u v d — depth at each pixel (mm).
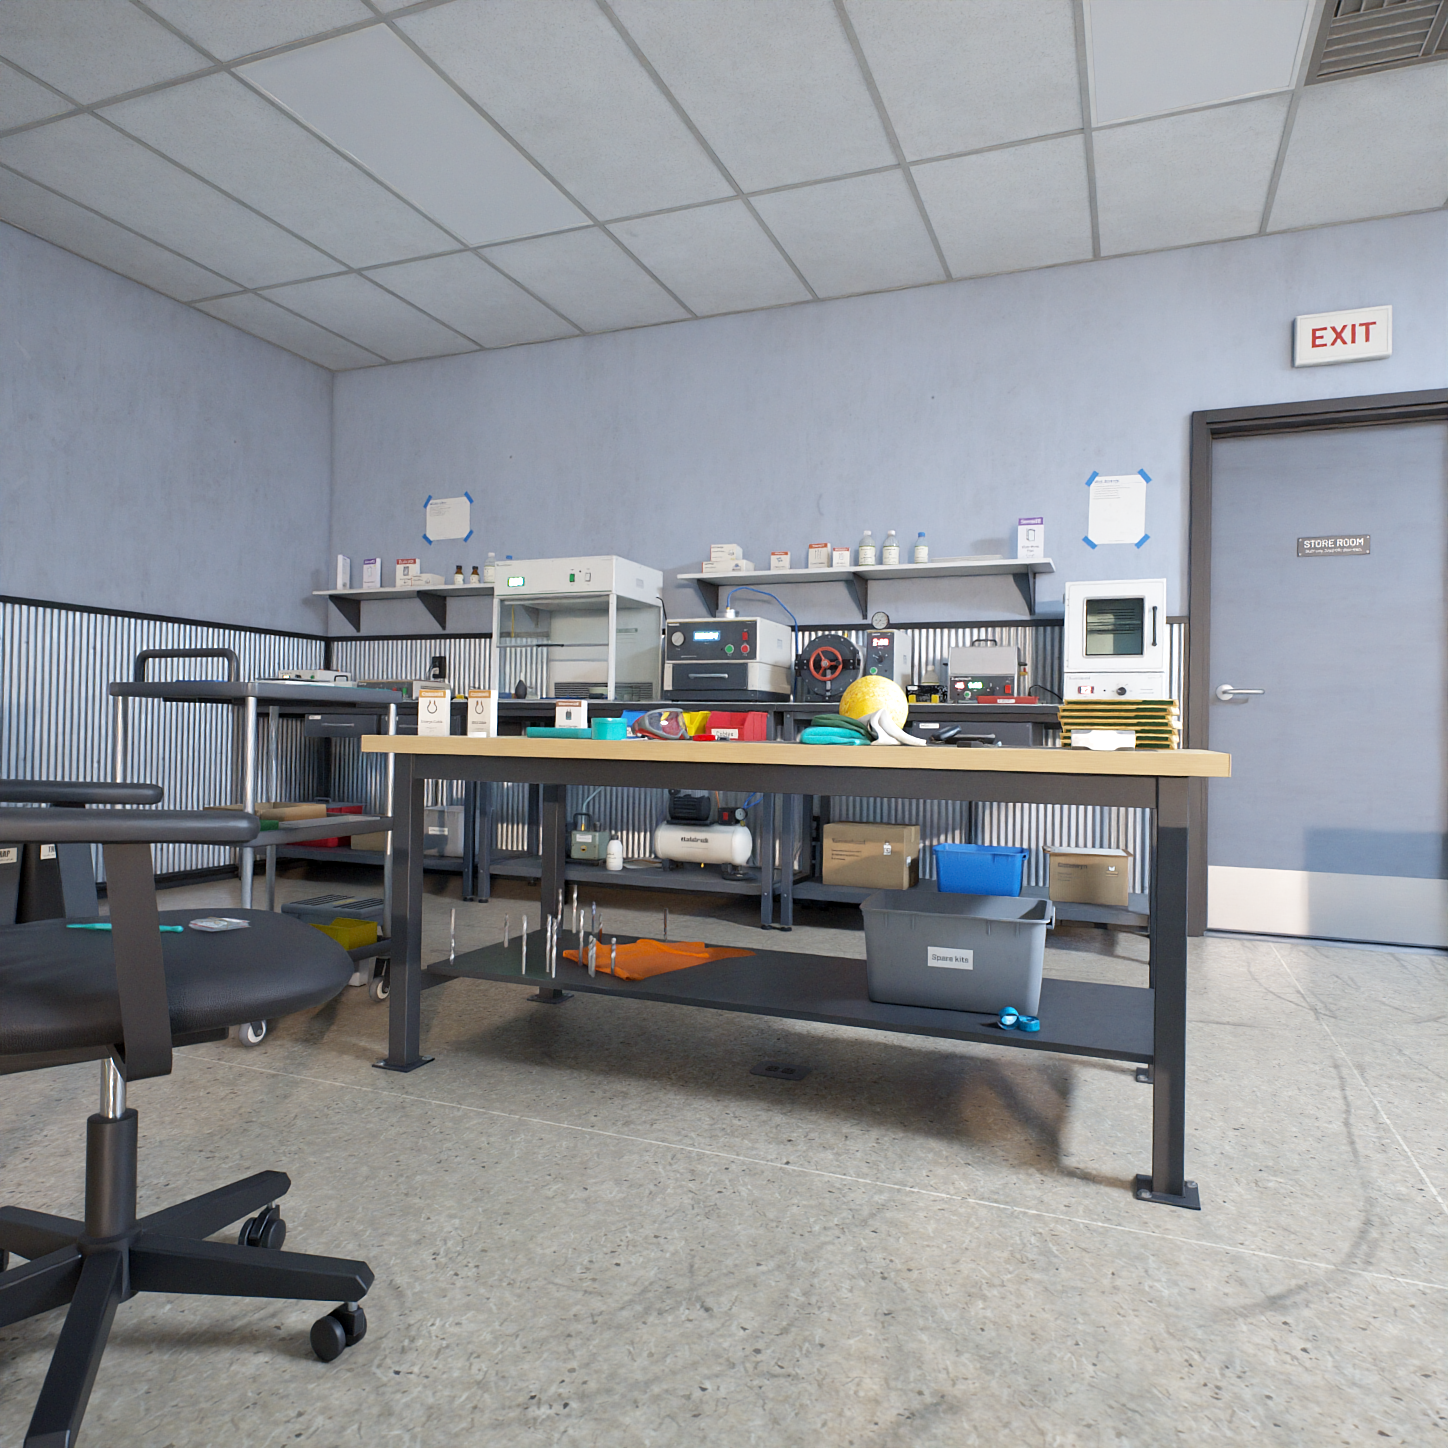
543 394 5191
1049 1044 1863
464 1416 1142
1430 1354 1290
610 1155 1850
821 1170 1802
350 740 5593
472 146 3465
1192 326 4069
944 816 4388
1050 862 3774
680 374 4906
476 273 4440
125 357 4535
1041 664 4243
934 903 2335
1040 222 3916
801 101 3192
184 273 4490
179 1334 1286
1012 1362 1258
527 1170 1781
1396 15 2778
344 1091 2150
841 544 4594
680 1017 2750
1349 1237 1591
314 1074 2251
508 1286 1410
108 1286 1144
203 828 997
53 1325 1300
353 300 4743
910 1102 2143
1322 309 3900
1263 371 3972
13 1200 1637
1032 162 3508
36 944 1173
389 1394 1177
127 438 4549
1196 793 4005
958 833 4364
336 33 2907
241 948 1181
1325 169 3519
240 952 1165
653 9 2796
